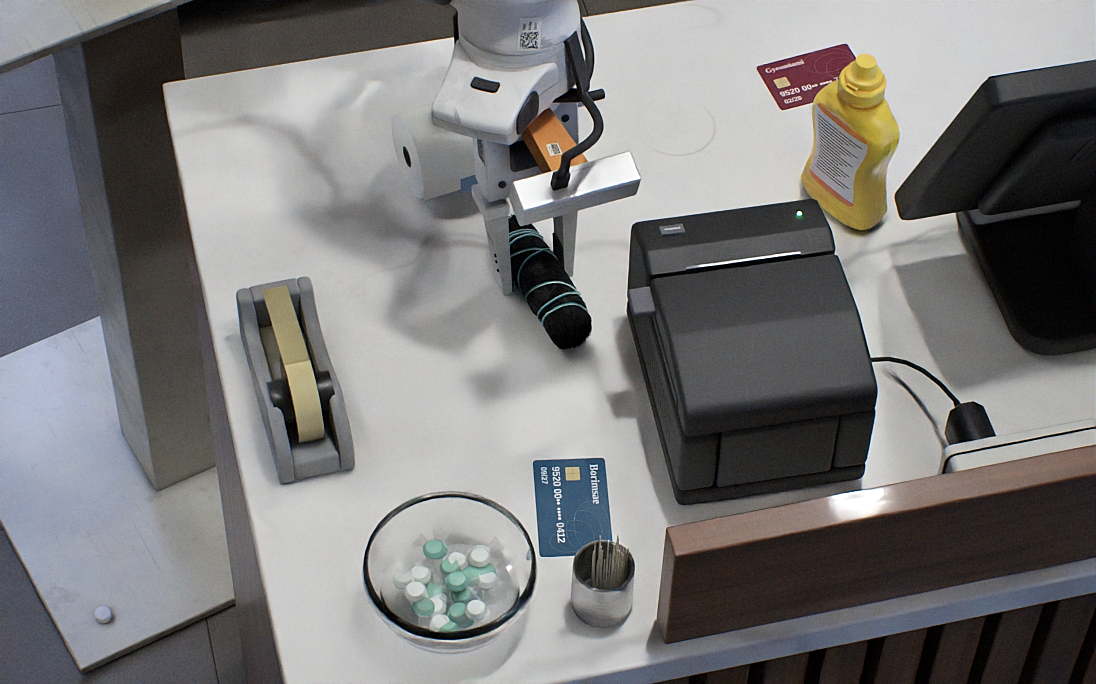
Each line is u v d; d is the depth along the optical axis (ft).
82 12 7.328
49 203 10.712
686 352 5.974
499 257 6.459
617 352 6.480
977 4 7.294
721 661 5.991
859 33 7.207
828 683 6.304
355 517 6.148
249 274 6.604
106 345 9.484
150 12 7.362
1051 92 5.752
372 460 6.253
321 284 6.590
